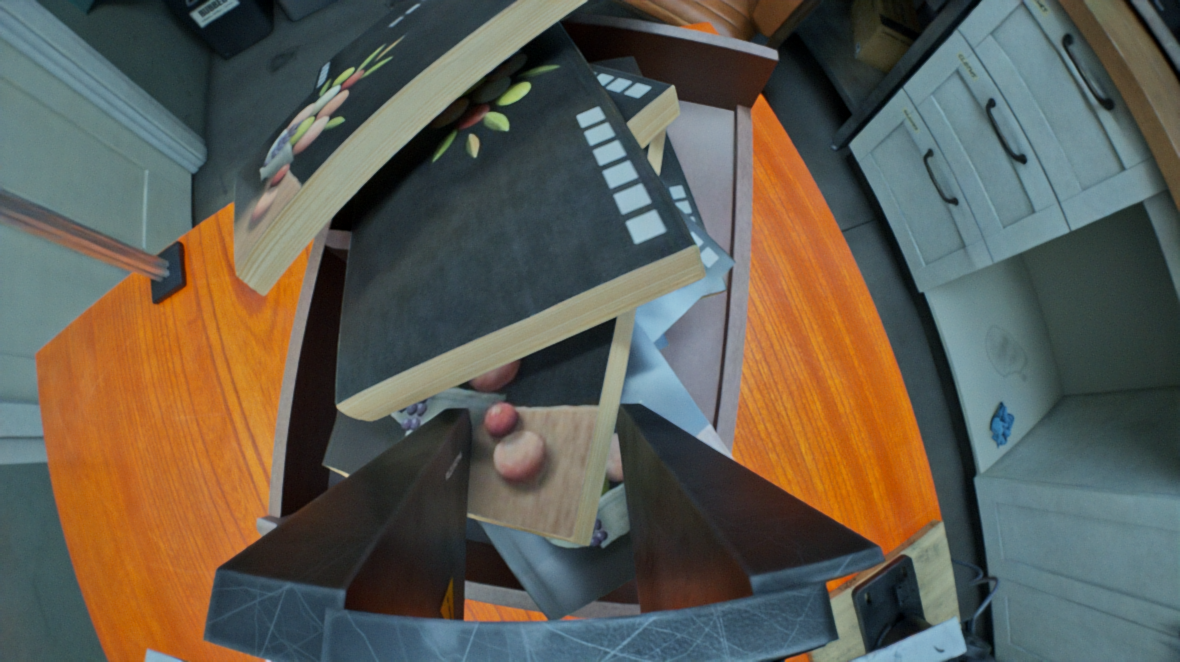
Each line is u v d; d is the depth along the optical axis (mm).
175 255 421
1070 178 509
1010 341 1037
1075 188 505
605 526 187
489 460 136
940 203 892
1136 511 455
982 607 282
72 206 670
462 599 104
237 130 1257
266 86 1286
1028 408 1003
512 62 181
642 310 219
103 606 352
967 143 738
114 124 823
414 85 134
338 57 270
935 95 766
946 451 1101
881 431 408
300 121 173
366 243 155
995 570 900
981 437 991
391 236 150
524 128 151
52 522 418
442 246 136
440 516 92
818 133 1258
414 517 73
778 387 415
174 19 1052
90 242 290
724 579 53
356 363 126
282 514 244
